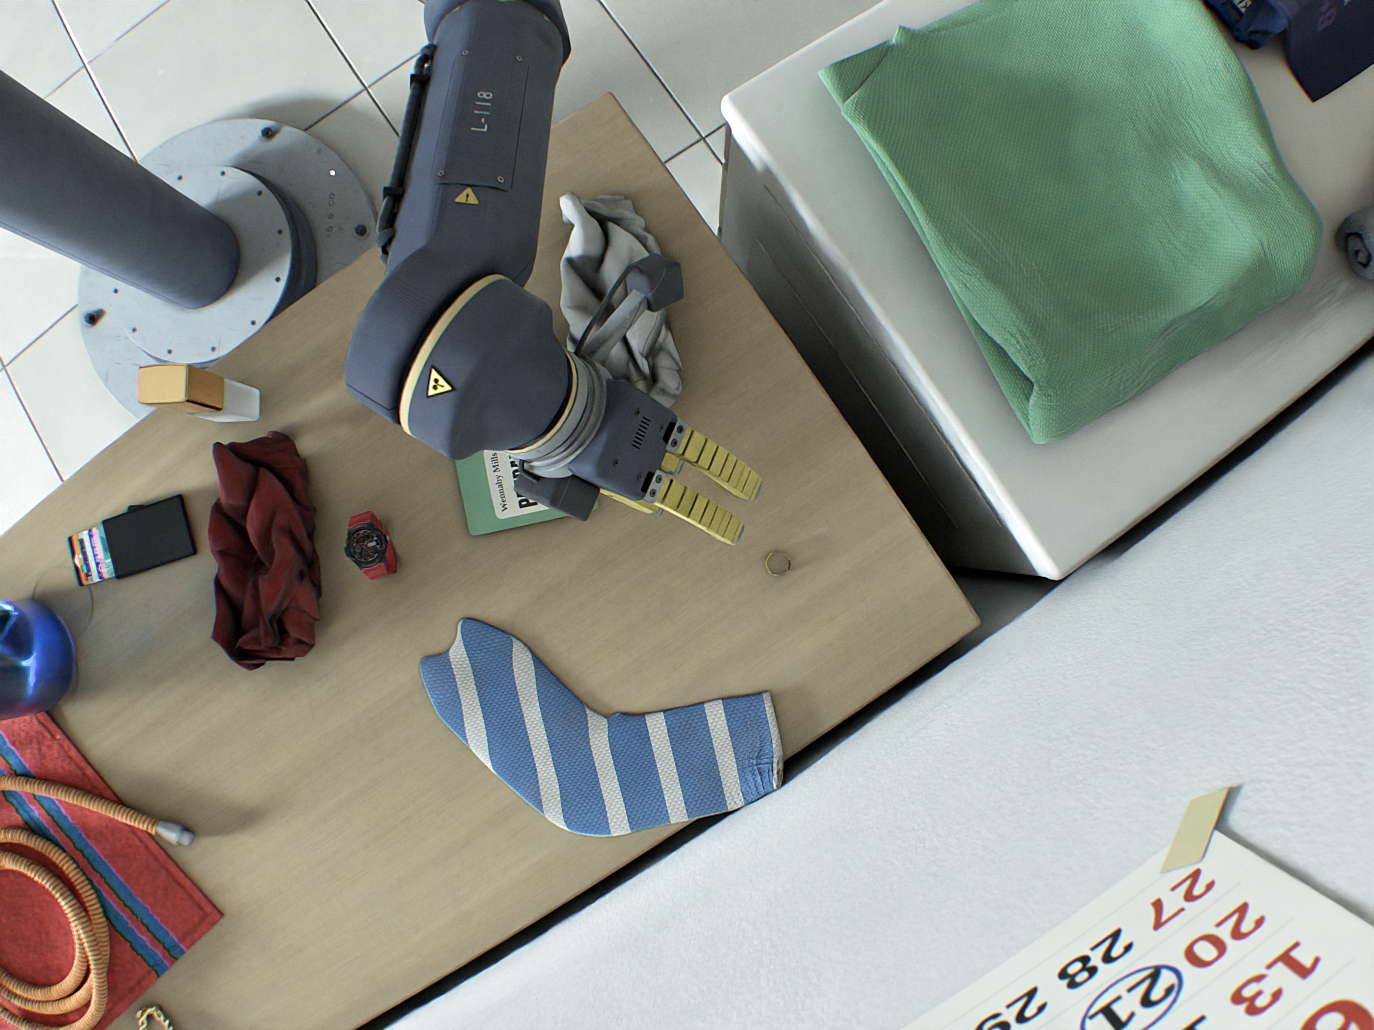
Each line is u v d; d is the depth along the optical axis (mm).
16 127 942
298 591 784
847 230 794
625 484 584
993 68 787
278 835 821
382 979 818
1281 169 743
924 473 992
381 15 1712
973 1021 347
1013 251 772
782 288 1042
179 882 818
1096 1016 304
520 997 700
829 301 907
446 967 818
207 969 817
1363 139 797
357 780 822
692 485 829
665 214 835
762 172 842
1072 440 790
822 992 446
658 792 818
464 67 565
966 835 510
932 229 753
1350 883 277
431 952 818
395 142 1705
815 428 830
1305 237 731
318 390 831
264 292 1557
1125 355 743
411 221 523
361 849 821
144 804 821
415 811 822
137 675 824
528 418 533
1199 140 774
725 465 642
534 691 820
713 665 825
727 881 677
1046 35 789
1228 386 791
